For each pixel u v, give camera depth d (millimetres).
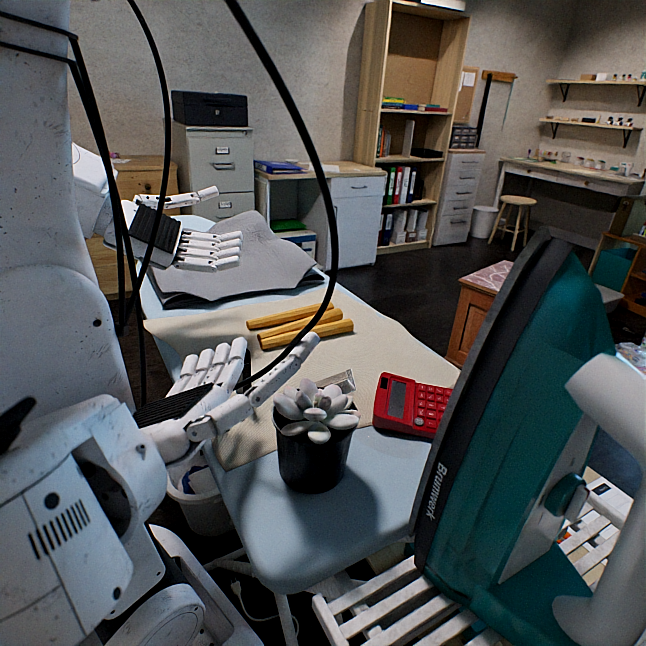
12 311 323
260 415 495
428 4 3229
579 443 278
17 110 324
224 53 2782
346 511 389
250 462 433
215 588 834
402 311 2820
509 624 312
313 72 3114
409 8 3057
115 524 292
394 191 3585
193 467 1471
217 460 433
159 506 1420
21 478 199
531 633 301
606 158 4086
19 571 195
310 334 377
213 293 738
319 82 3167
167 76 2682
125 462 264
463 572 331
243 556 1287
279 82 244
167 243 562
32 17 301
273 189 3318
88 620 211
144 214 571
